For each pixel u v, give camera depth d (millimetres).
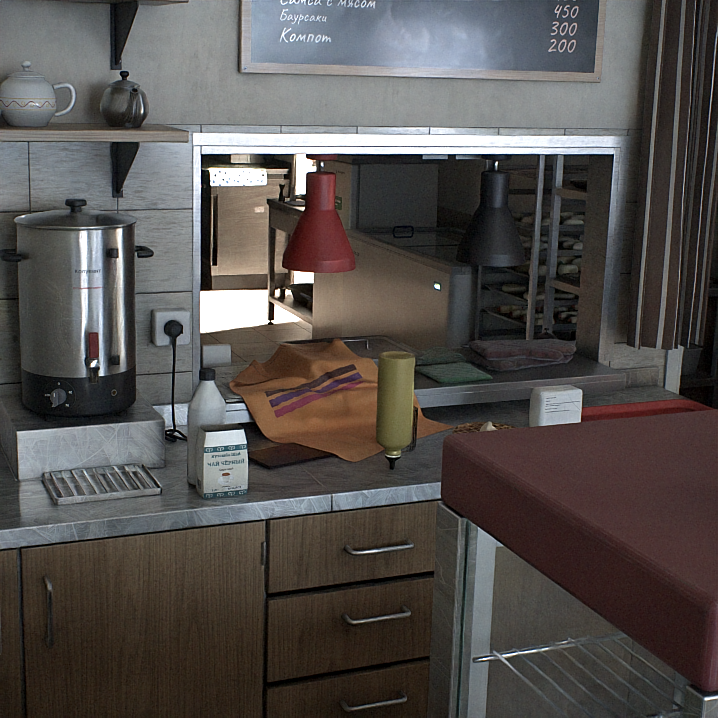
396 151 3176
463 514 1100
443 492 1132
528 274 5371
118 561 2495
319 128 3085
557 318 5531
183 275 3036
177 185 2981
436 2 3107
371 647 2769
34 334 2677
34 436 2652
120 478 2661
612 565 888
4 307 2890
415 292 6007
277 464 2795
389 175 6923
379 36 3070
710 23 3293
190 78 2936
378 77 3115
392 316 6271
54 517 2461
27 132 2568
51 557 2439
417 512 2737
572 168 5639
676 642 824
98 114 2874
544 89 3300
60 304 2640
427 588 2791
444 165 7290
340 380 3165
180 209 2997
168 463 2808
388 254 6271
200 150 2982
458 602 1125
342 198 6965
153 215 2975
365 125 3130
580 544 925
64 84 2694
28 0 2760
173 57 2910
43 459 2671
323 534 2659
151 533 2511
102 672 2535
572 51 3284
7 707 2474
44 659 2481
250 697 2680
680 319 3496
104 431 2709
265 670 2693
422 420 3200
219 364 3324
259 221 9685
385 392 2751
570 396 3055
